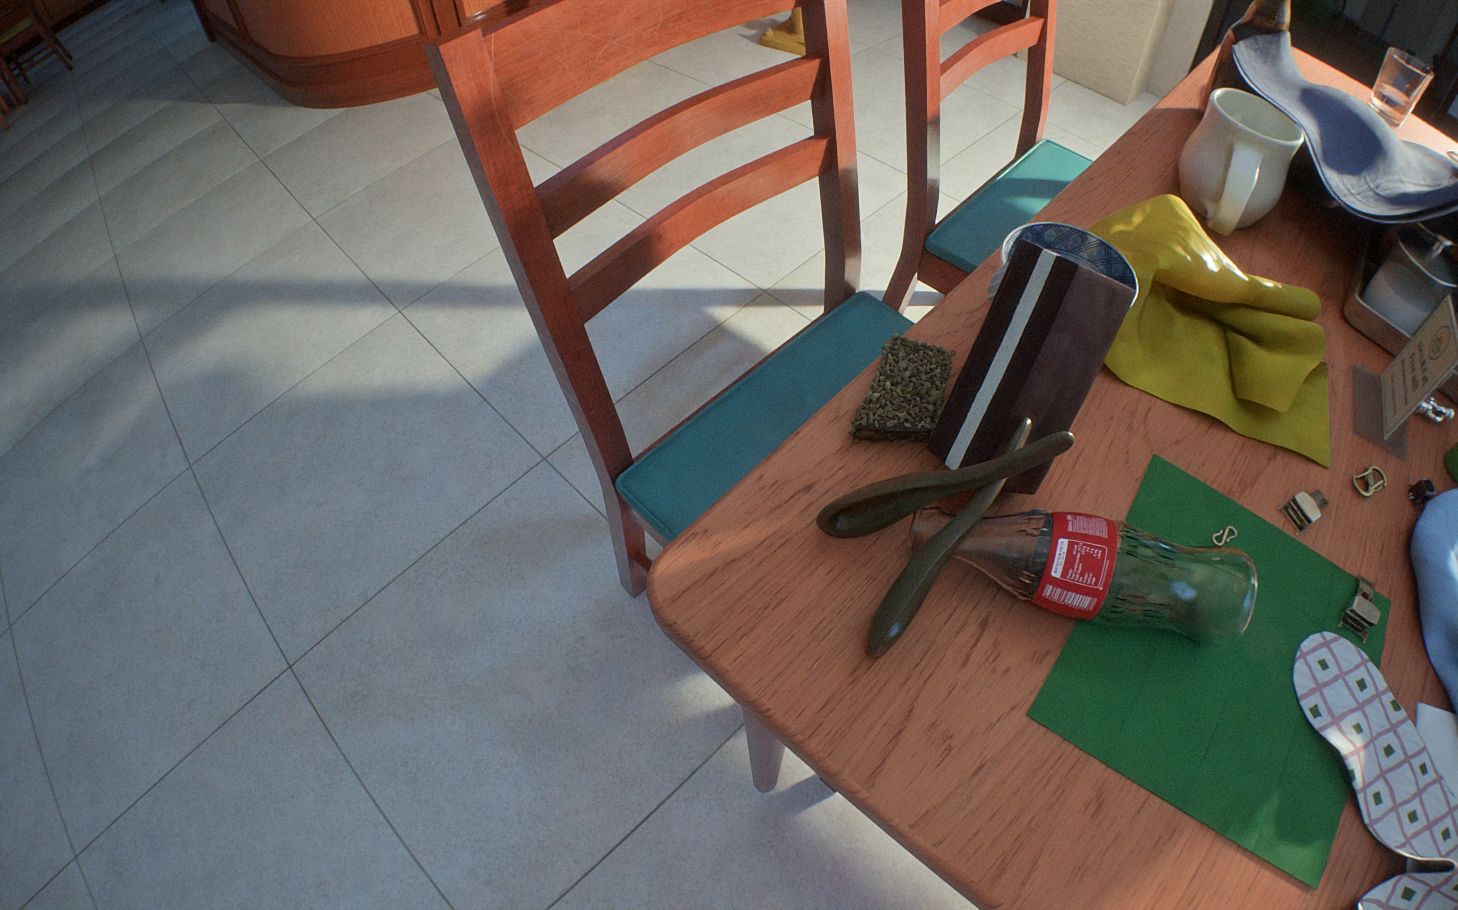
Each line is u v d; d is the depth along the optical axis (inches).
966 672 12.82
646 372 55.91
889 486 13.29
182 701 39.90
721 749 39.45
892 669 12.92
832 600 13.77
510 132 18.73
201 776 37.00
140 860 33.11
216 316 62.28
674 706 40.98
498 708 40.81
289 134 83.43
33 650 41.02
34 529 47.65
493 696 41.25
